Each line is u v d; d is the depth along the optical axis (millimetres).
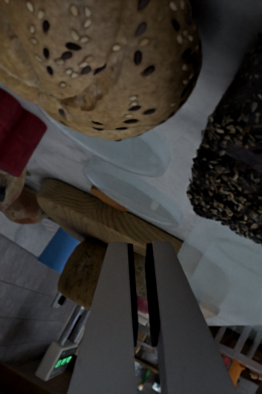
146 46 138
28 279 1498
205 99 225
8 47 152
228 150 139
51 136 437
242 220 188
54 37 135
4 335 1539
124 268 156
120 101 156
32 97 197
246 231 199
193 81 161
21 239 1210
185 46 145
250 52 132
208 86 212
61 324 2461
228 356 4084
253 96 122
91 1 126
